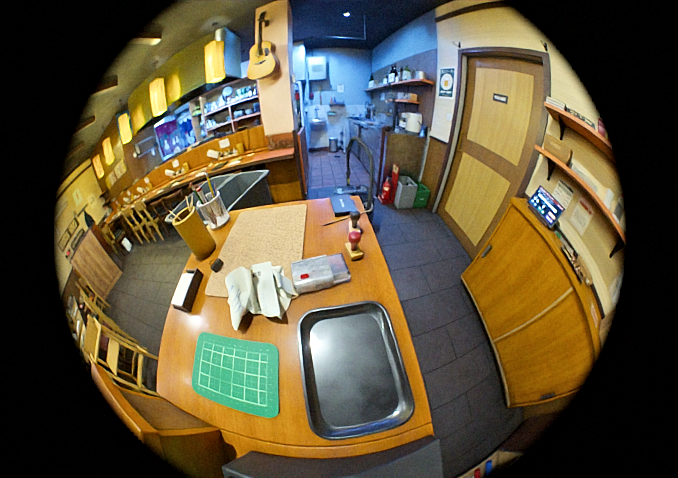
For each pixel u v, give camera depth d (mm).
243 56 1702
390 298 279
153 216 1469
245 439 80
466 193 1382
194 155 1631
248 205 741
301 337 219
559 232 366
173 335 185
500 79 449
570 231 273
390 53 1690
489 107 734
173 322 206
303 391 156
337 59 2427
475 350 769
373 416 132
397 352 196
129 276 1091
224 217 435
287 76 1194
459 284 1224
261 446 78
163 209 1660
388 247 1588
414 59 1266
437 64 973
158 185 1631
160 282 1167
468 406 454
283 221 438
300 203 508
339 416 135
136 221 1350
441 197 1824
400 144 1787
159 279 1194
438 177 1725
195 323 220
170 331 188
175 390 98
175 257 1471
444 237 1667
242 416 114
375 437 104
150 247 1586
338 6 632
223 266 325
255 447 73
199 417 80
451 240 1629
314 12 748
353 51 2277
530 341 376
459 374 673
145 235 1581
